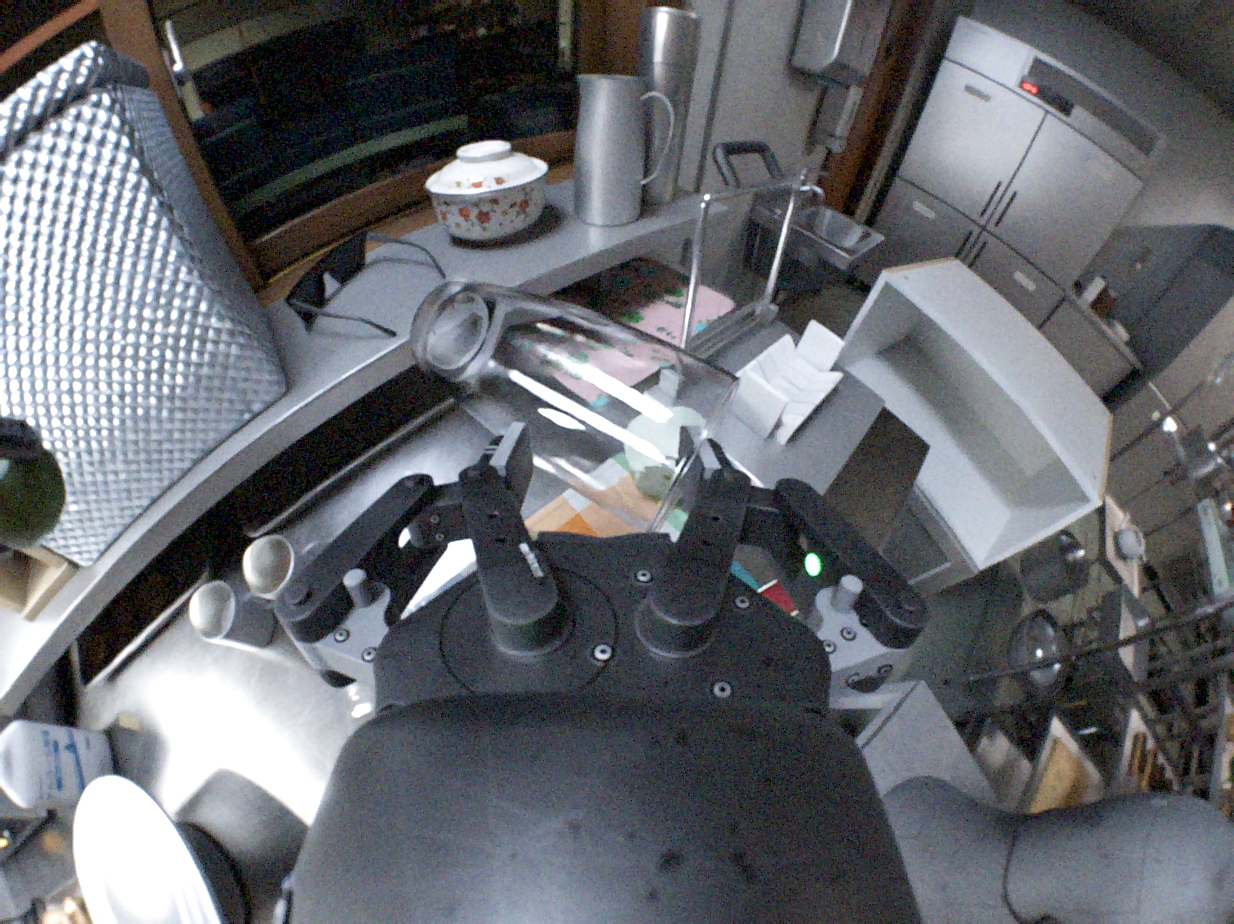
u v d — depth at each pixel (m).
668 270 0.706
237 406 0.272
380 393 0.509
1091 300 1.164
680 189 0.601
